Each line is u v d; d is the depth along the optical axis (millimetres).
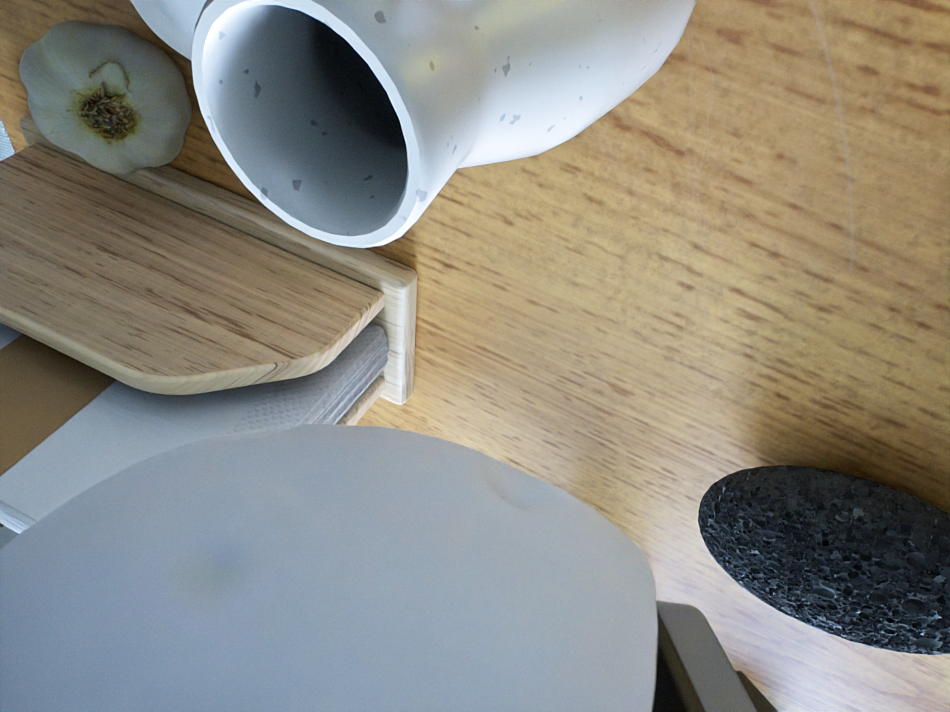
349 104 127
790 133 188
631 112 202
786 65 179
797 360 231
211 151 281
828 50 173
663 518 309
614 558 55
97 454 235
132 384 238
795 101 183
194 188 286
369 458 52
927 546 222
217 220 288
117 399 249
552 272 250
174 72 249
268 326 255
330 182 118
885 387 224
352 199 116
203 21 97
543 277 253
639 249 229
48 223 273
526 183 231
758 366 239
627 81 139
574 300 253
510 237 247
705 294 230
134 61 240
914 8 161
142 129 252
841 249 202
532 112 121
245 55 106
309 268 276
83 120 244
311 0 88
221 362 242
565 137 138
